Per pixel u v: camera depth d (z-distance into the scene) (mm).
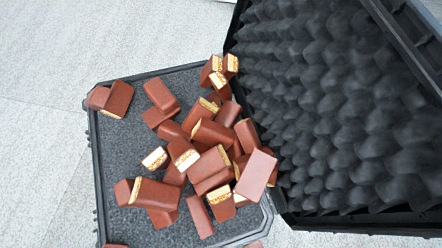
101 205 428
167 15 840
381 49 209
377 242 553
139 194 336
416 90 188
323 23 277
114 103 478
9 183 610
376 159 251
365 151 243
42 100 706
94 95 438
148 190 348
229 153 456
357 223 276
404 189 226
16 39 799
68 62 760
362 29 226
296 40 330
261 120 452
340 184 300
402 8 183
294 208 406
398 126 210
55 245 553
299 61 337
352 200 272
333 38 285
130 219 426
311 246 550
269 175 357
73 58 767
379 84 217
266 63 431
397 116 226
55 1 870
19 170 623
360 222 275
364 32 229
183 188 434
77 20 832
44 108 695
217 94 510
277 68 372
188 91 546
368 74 246
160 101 463
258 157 363
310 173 335
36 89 721
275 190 448
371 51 229
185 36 801
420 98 183
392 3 195
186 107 529
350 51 235
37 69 750
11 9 854
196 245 417
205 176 381
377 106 233
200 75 551
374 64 238
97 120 504
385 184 232
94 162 459
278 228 565
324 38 293
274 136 451
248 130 421
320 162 335
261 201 461
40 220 575
